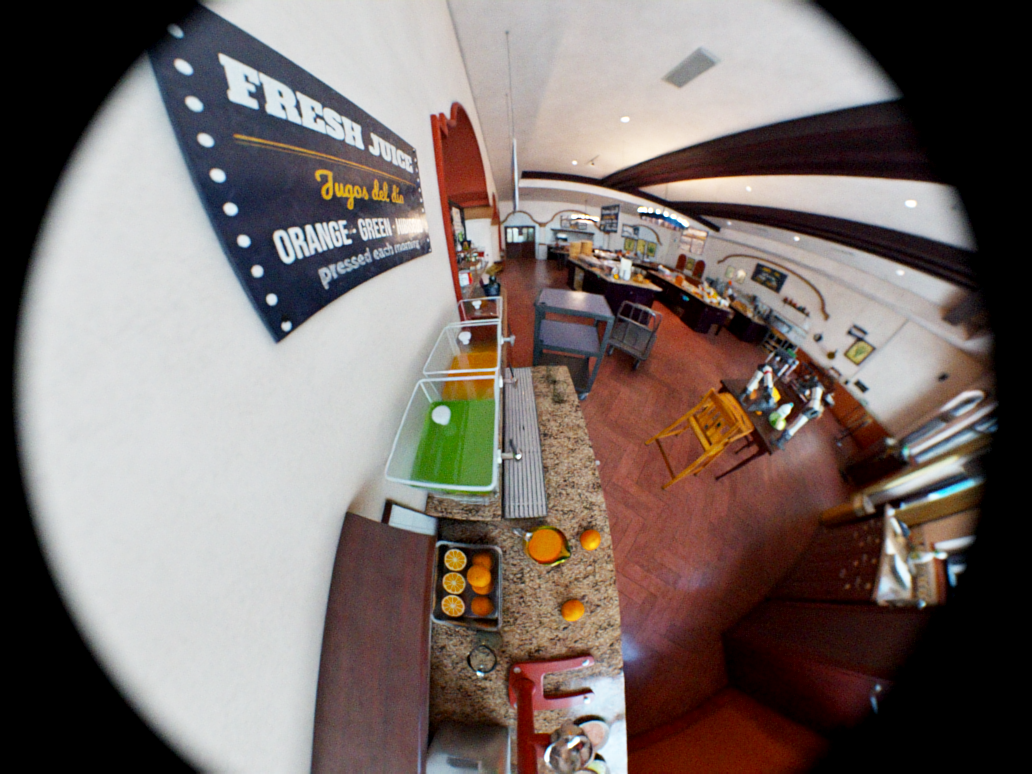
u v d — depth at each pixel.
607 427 1.779
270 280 0.089
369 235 0.238
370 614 0.096
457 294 0.907
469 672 0.157
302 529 0.114
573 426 0.799
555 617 0.292
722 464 1.182
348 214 0.170
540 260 9.194
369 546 0.168
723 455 1.247
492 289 2.528
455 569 0.397
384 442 0.350
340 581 0.118
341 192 0.136
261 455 0.091
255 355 0.092
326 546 0.138
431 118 0.252
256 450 0.086
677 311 4.295
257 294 0.078
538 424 0.792
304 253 0.123
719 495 0.978
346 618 0.081
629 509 1.176
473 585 0.368
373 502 0.275
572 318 3.530
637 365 2.288
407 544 0.180
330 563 0.130
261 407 0.100
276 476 0.104
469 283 1.762
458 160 1.325
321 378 0.198
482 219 2.749
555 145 2.013
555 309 1.406
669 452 1.460
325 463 0.188
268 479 0.093
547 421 0.828
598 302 1.511
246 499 0.060
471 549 0.473
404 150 0.222
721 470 1.142
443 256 0.693
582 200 5.892
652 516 1.080
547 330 1.883
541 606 0.325
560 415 0.846
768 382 0.605
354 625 0.077
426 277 0.555
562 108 0.876
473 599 0.342
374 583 0.130
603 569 0.384
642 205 4.290
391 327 0.388
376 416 0.333
